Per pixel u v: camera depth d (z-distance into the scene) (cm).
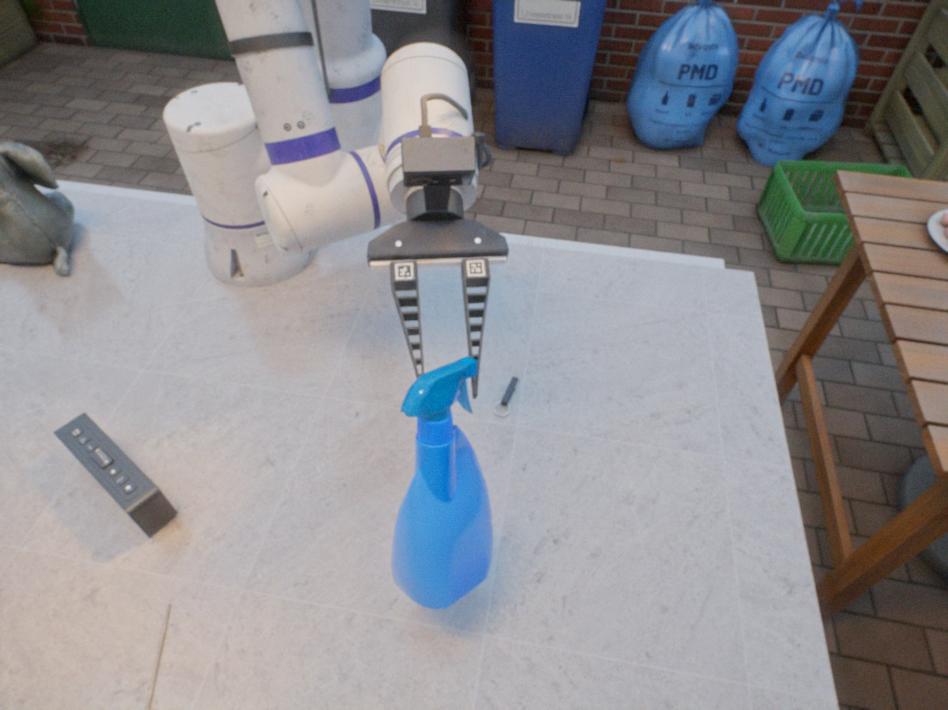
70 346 97.8
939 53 241.6
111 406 90.1
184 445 85.9
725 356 98.4
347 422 88.8
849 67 241.0
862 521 159.2
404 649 68.6
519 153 275.8
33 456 84.3
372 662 67.7
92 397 91.1
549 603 72.2
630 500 81.2
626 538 77.7
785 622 71.2
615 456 85.7
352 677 66.7
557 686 66.4
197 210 122.1
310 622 70.4
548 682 66.6
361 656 68.1
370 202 73.7
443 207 61.6
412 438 87.2
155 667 66.7
